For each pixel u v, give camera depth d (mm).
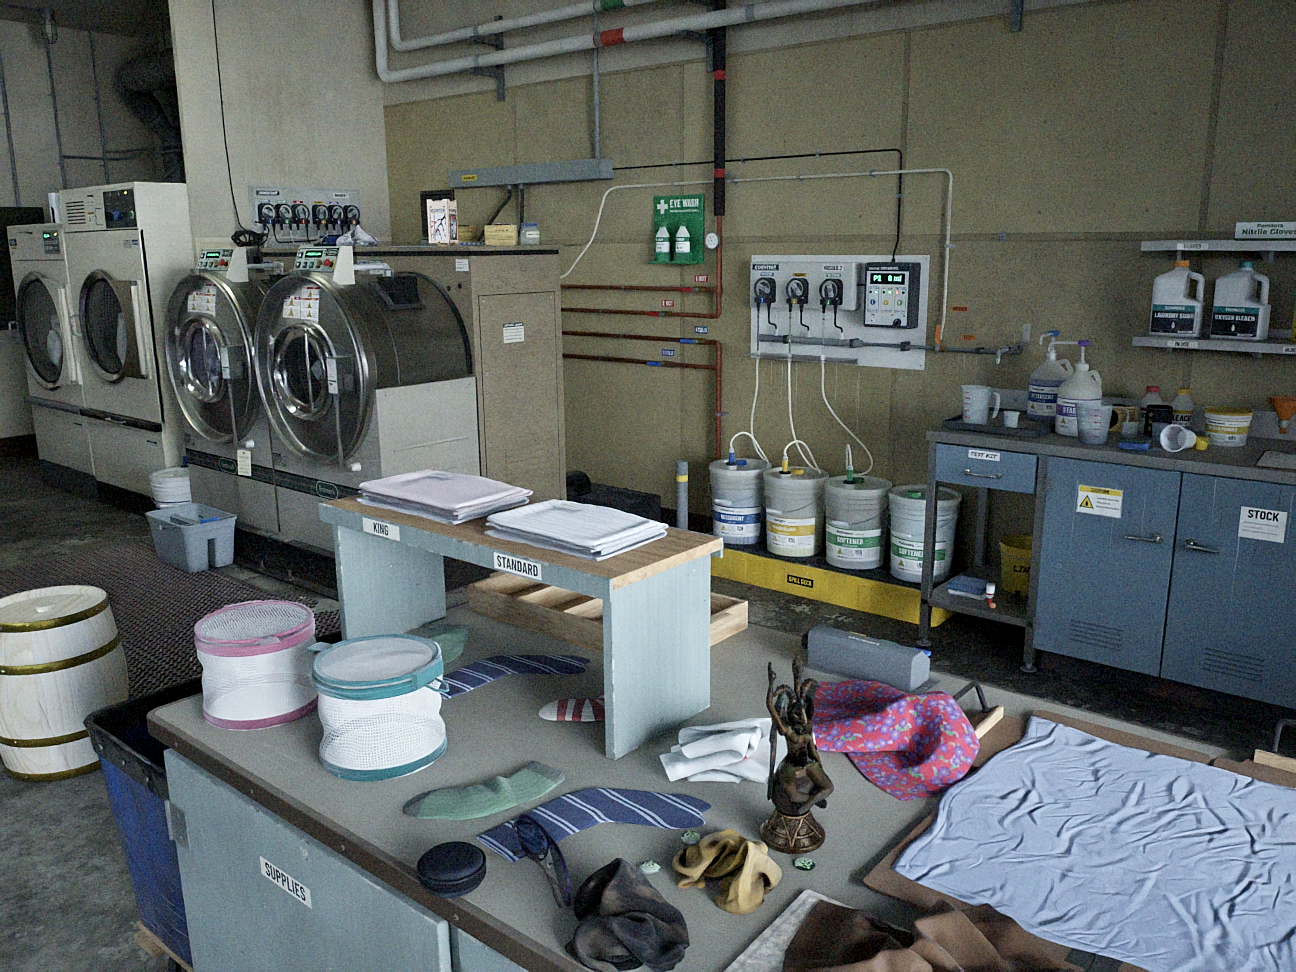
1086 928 1085
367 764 1460
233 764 1471
